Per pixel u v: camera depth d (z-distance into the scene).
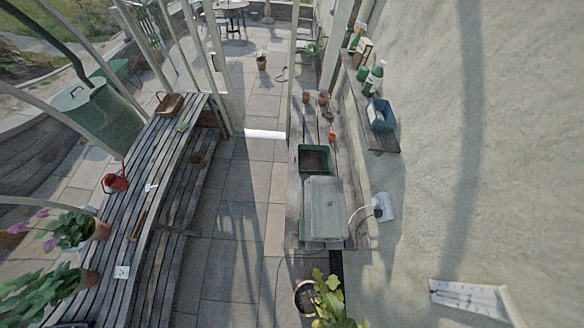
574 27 0.204
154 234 1.314
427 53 0.537
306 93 1.513
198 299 1.287
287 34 4.407
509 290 0.249
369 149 0.669
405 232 0.626
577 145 0.193
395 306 0.606
